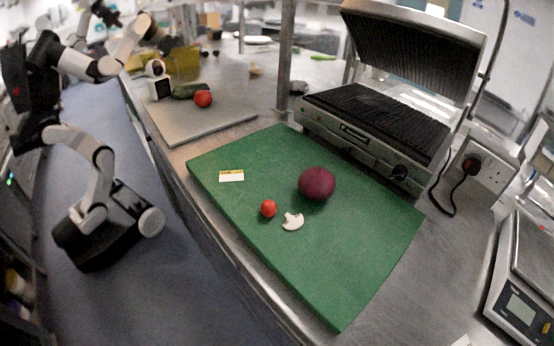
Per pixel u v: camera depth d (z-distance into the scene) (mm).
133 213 1206
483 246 356
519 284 222
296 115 625
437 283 308
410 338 243
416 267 336
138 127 1890
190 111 704
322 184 380
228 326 952
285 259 323
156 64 691
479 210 437
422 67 469
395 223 379
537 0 865
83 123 2415
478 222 408
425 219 420
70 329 733
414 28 371
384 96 637
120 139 2135
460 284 299
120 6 3927
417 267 336
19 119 1252
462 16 1739
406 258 351
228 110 715
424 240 379
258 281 320
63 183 1570
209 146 578
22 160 1196
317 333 261
